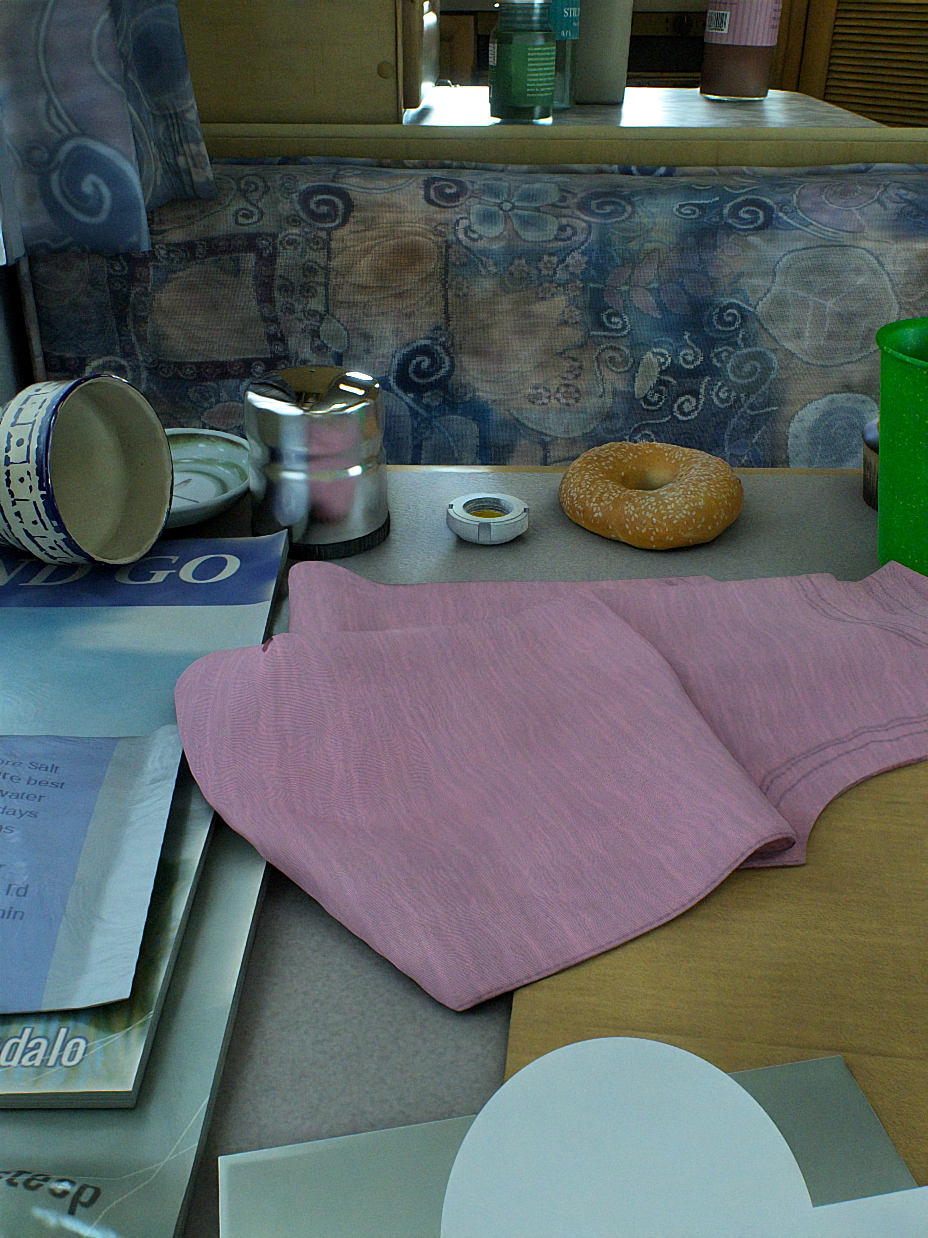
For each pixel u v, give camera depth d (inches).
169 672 17.27
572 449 40.02
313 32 38.87
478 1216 8.27
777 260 37.25
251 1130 10.89
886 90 77.91
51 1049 11.23
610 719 15.69
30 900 12.49
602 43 47.47
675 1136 8.65
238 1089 11.28
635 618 18.22
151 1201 9.86
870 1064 11.35
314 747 14.17
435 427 39.78
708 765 14.56
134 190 30.15
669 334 38.21
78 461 21.01
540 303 37.73
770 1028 11.73
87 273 37.73
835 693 16.73
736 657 17.06
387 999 12.27
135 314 38.14
